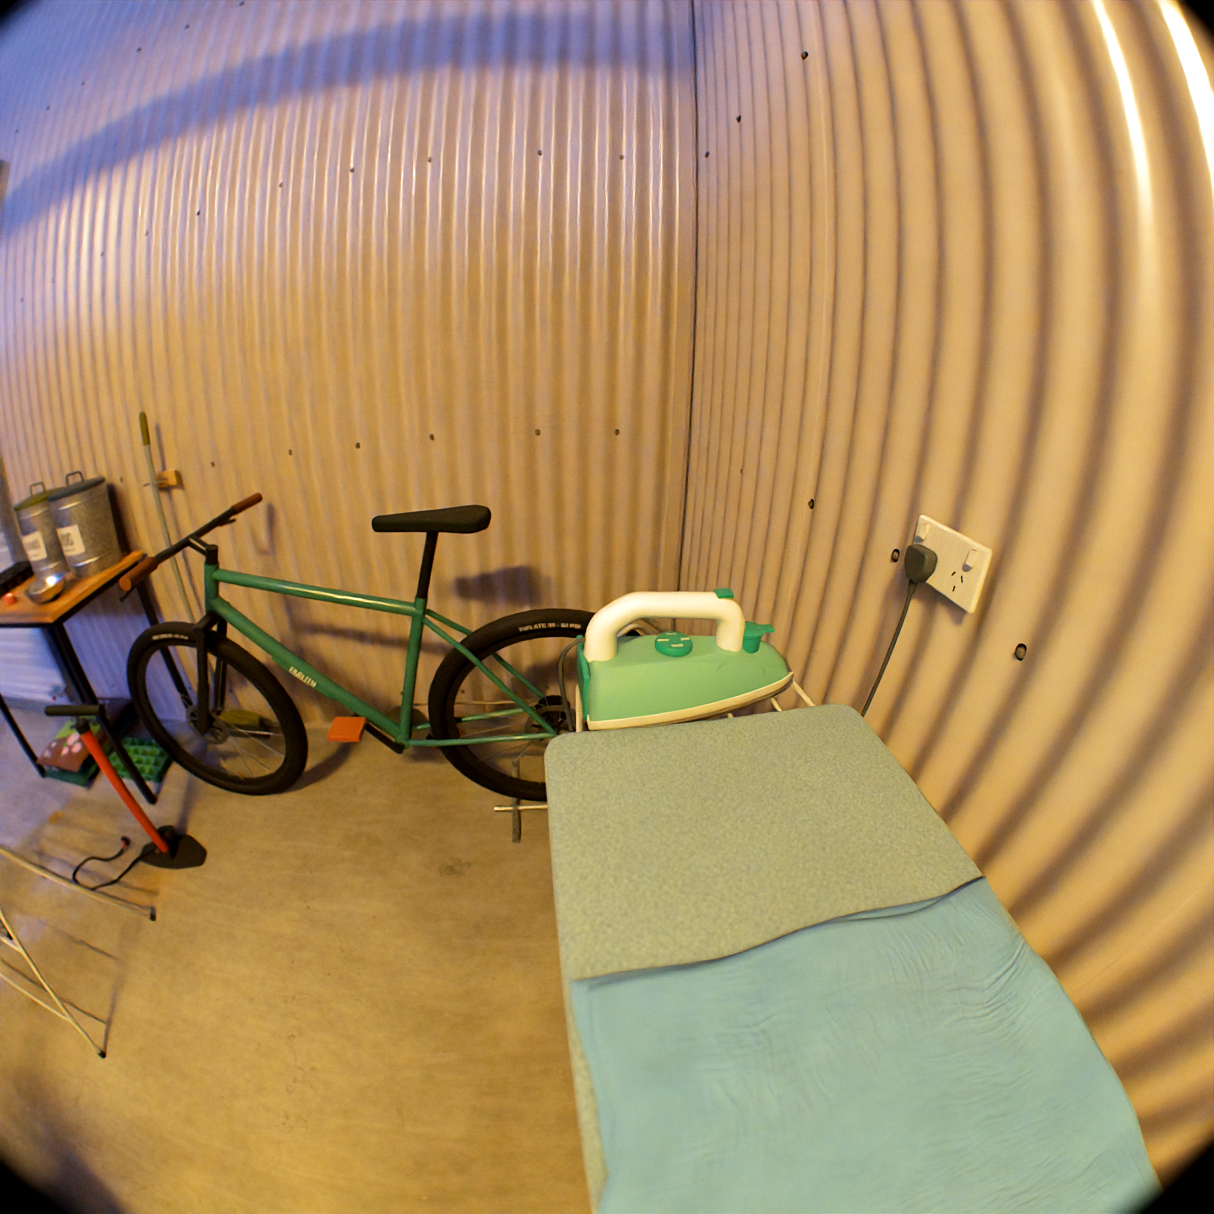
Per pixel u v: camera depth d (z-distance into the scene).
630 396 1.326
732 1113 0.171
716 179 0.936
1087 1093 0.087
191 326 1.021
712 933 0.301
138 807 0.918
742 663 0.562
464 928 1.029
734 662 0.557
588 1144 0.160
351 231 1.015
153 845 1.020
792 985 0.251
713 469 1.213
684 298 1.213
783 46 0.479
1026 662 0.354
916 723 0.518
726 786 0.442
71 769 1.072
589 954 0.288
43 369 0.906
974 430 0.399
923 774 0.484
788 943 0.282
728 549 1.148
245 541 1.355
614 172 1.033
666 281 1.193
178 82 0.586
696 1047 0.217
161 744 1.183
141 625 1.396
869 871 0.335
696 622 1.412
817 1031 0.215
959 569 0.427
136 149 0.666
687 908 0.323
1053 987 0.174
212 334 1.053
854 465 0.621
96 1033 0.419
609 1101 0.185
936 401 0.442
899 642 0.556
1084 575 0.280
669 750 0.490
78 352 0.935
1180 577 0.188
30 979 0.417
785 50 0.481
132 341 0.988
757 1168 0.133
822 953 0.270
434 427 1.305
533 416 1.330
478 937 1.009
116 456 1.133
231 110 0.719
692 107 0.930
